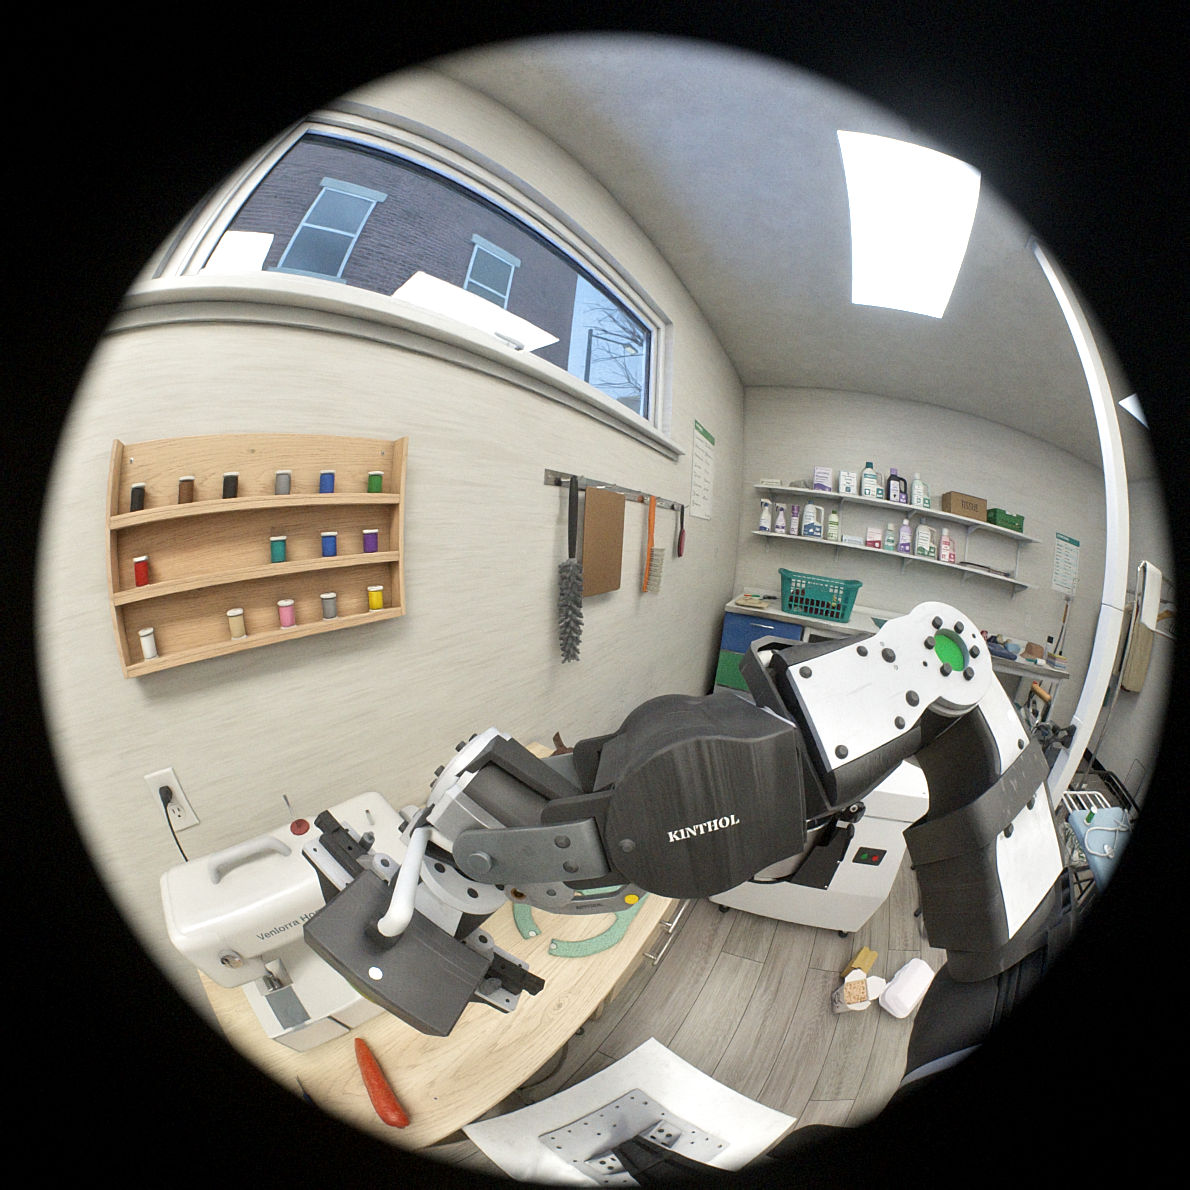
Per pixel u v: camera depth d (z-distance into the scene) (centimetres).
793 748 10.2
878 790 75.3
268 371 28.2
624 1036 52.8
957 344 94.1
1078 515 96.7
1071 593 105.8
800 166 38.5
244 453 29.3
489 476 72.7
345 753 51.7
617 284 101.2
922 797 67.2
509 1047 20.0
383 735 59.1
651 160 53.8
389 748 60.4
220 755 29.7
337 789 49.7
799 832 9.9
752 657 14.7
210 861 12.5
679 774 10.4
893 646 12.1
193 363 16.0
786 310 141.2
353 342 38.6
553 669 104.4
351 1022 14.3
